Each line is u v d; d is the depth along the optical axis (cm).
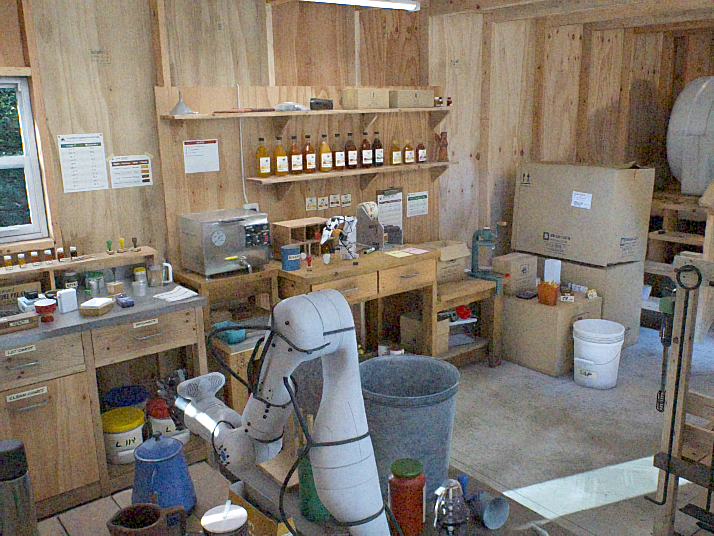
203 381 123.6
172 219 356.5
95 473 294.3
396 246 406.2
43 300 281.4
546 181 477.9
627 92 604.8
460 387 423.0
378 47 433.0
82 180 334.1
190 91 350.1
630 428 365.7
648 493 305.4
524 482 316.4
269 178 373.8
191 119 353.1
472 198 514.0
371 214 409.9
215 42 364.3
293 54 395.4
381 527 95.1
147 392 341.4
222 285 341.5
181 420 125.4
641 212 462.8
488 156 503.6
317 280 343.6
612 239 446.2
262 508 161.0
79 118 328.2
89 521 168.3
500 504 169.7
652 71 638.5
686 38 626.0
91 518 169.5
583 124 575.4
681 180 557.6
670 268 519.6
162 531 139.7
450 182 496.0
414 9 371.7
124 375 366.1
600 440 353.6
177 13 348.7
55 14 313.5
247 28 374.4
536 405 395.7
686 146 546.4
